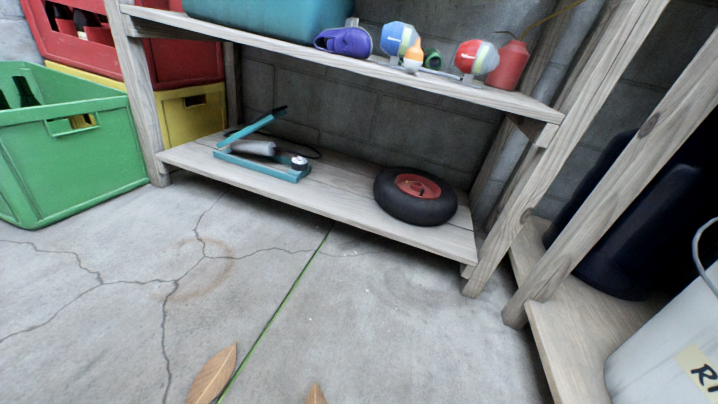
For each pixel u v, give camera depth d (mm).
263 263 654
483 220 1015
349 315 582
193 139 942
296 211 858
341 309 590
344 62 506
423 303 649
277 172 768
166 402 399
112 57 734
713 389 313
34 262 542
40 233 602
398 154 984
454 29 763
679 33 647
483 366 545
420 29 785
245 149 795
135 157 763
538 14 700
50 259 554
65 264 551
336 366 489
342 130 999
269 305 564
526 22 714
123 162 736
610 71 407
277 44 524
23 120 525
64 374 403
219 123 1039
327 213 689
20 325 445
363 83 900
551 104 757
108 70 758
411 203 680
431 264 772
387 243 813
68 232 619
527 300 585
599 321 571
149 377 420
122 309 499
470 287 674
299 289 612
